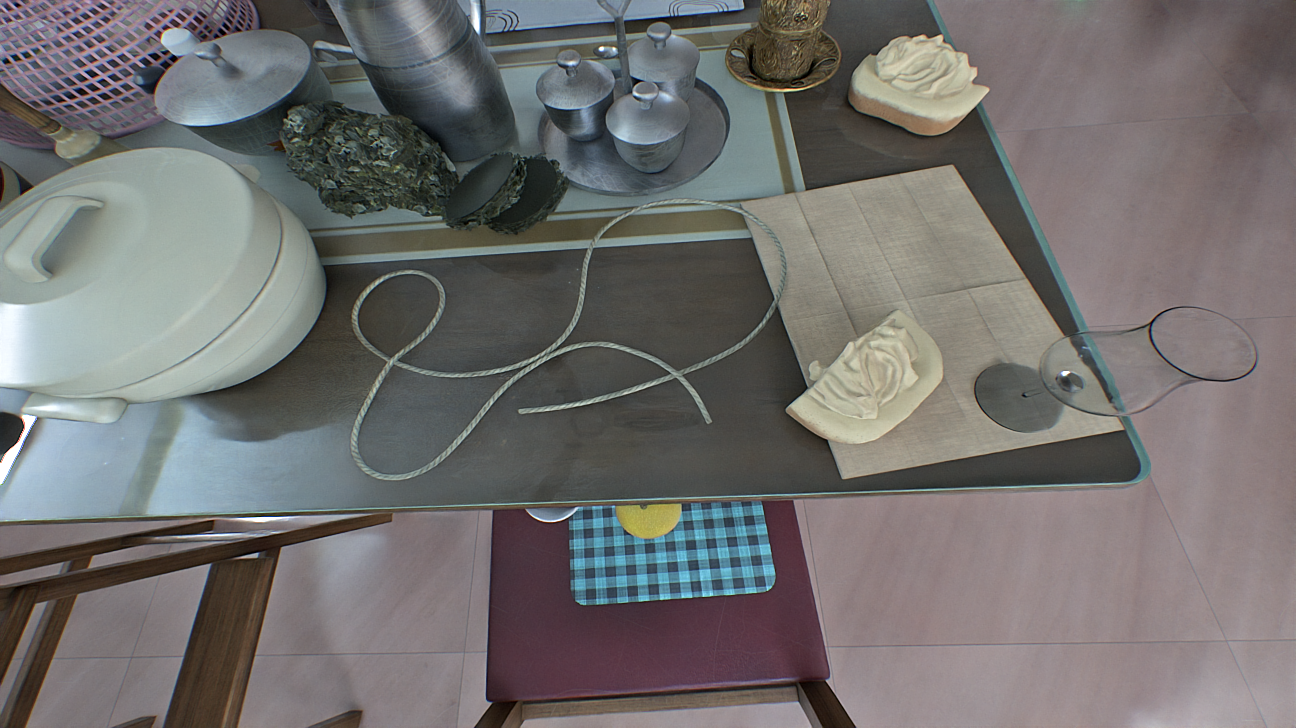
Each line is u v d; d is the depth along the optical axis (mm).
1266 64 1413
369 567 1020
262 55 418
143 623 1008
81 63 538
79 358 273
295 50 428
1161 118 1359
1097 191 1274
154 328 279
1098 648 868
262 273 317
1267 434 995
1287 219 1197
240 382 370
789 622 542
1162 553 921
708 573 568
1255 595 883
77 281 280
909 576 938
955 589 923
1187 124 1344
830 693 499
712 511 596
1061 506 968
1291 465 968
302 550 1045
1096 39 1509
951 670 871
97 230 296
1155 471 982
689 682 526
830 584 942
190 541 867
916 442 315
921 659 881
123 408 308
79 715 947
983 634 890
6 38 434
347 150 366
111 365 275
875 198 399
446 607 977
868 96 420
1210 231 1200
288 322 346
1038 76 1463
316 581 1017
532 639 555
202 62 419
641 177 432
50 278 283
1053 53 1498
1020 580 921
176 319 282
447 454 336
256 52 420
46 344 274
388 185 363
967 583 925
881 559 953
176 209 305
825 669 522
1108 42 1500
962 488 305
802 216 397
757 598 555
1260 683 830
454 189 404
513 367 359
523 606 570
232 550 730
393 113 406
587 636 552
